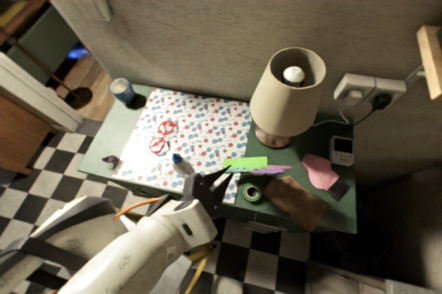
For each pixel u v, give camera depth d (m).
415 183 1.054
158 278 0.270
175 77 0.799
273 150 0.736
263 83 0.516
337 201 0.653
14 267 0.220
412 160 0.964
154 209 0.318
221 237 1.399
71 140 1.770
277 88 0.473
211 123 0.791
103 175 0.720
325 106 0.758
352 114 0.765
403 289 0.550
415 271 0.958
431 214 0.933
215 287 1.280
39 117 1.621
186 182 0.398
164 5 0.541
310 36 0.529
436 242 0.885
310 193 0.664
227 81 0.754
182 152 0.744
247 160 0.663
